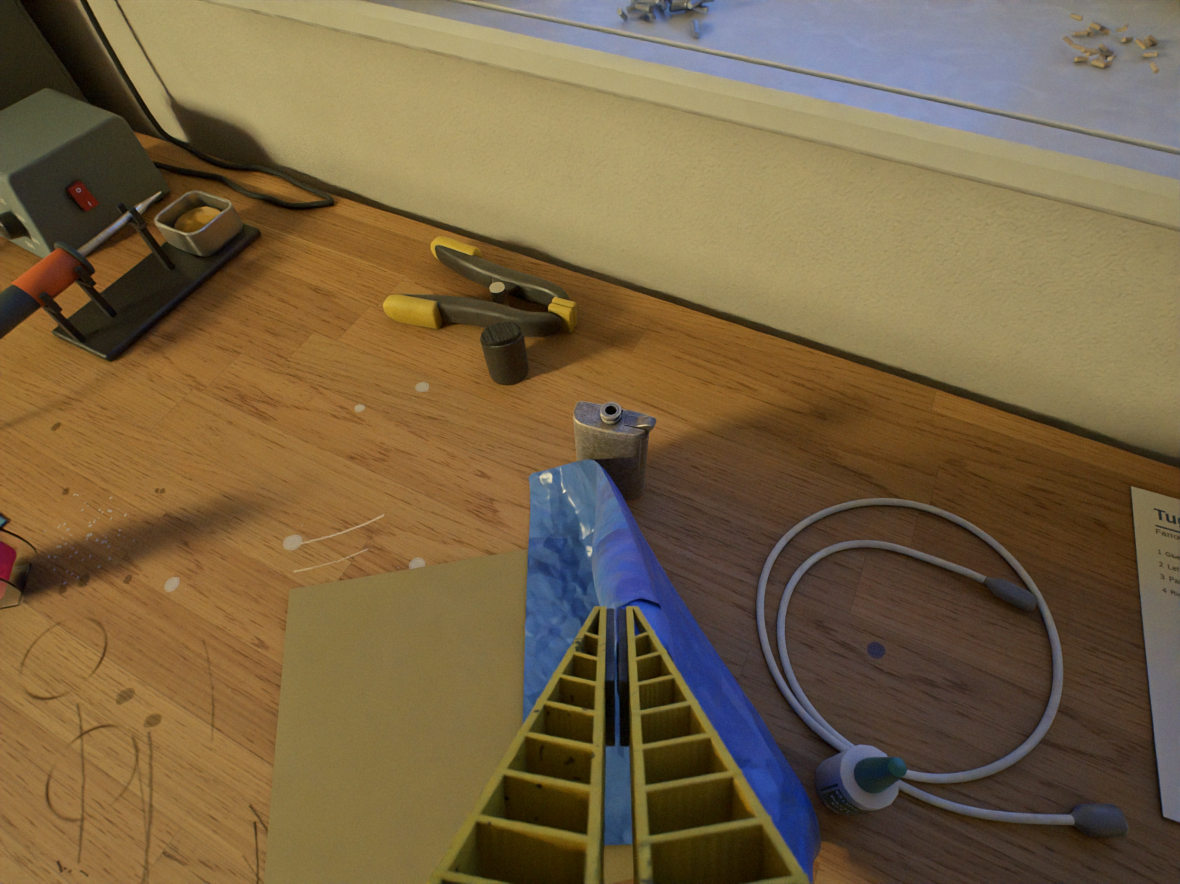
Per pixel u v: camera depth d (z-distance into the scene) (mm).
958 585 391
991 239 394
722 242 488
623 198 498
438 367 499
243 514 431
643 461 395
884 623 379
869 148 352
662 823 92
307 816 329
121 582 406
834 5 411
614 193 498
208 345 519
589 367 496
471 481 441
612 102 439
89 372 506
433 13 419
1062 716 348
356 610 389
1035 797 327
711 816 94
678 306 530
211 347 518
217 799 336
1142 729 343
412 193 606
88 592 403
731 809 94
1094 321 403
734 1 418
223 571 409
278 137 632
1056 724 346
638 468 397
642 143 453
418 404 480
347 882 312
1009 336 439
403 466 449
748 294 516
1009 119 334
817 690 359
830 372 487
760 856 84
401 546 415
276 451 459
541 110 470
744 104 364
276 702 363
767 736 316
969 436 451
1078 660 365
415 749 345
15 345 525
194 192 577
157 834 328
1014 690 357
